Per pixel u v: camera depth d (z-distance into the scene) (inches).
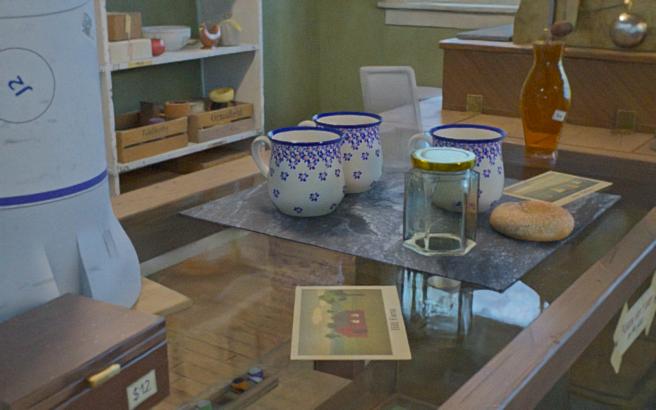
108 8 127.30
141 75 135.11
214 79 144.81
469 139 36.14
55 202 24.44
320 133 38.69
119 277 26.22
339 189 37.06
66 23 23.65
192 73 144.66
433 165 31.26
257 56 137.99
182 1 139.77
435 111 62.11
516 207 35.21
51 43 23.32
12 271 23.99
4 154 23.26
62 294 25.16
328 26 172.07
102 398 19.92
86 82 24.80
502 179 37.58
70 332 20.78
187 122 131.23
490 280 29.93
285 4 162.53
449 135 39.18
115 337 20.51
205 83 146.28
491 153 36.76
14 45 22.63
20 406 17.66
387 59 165.88
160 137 124.83
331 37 172.32
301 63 170.08
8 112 23.00
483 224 36.10
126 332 20.78
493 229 35.44
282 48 164.11
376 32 165.81
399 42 163.35
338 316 27.10
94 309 22.12
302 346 25.04
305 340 25.43
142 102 127.79
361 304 28.02
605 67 54.94
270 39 160.58
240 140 144.81
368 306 27.86
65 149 24.33
